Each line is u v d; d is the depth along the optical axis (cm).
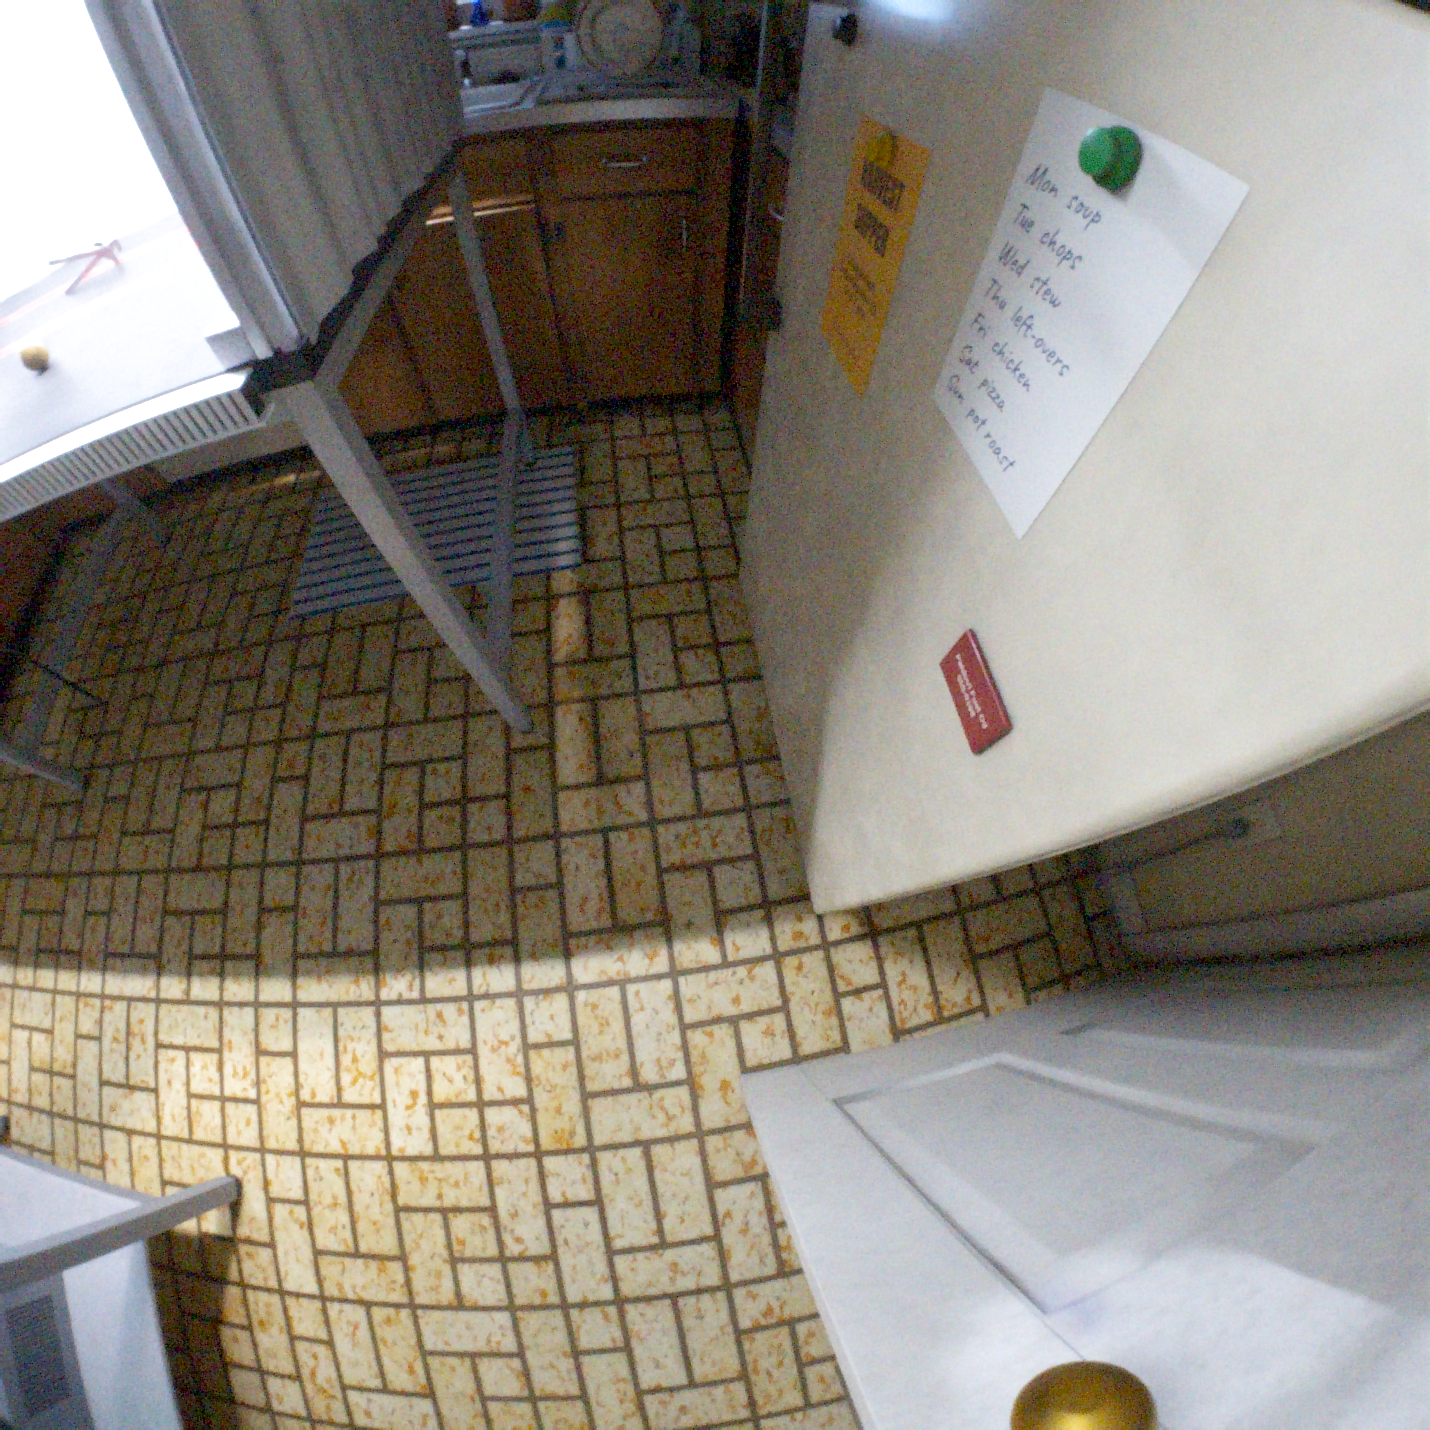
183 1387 42.5
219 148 21.5
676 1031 91.8
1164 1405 10.0
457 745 114.1
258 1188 68.8
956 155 24.5
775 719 103.1
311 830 102.9
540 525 142.9
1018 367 25.4
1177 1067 44.1
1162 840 90.7
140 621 123.7
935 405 34.4
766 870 106.3
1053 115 17.0
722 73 112.4
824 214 44.1
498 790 110.3
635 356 143.6
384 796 107.8
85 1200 45.1
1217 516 16.3
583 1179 78.5
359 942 93.9
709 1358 63.7
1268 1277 13.8
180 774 105.0
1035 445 25.6
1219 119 10.4
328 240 35.4
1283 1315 11.2
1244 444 14.4
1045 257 21.1
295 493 147.6
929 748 43.4
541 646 126.4
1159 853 91.5
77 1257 31.6
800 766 88.2
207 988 85.0
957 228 26.8
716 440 162.7
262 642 122.8
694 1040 91.2
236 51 18.5
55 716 107.6
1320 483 12.0
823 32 33.2
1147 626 20.6
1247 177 10.6
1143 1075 45.6
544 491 148.9
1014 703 31.4
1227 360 14.1
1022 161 20.0
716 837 108.8
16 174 42.4
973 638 34.4
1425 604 9.4
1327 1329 9.0
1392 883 46.3
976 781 36.7
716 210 110.7
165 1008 81.4
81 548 136.2
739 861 106.8
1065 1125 41.5
